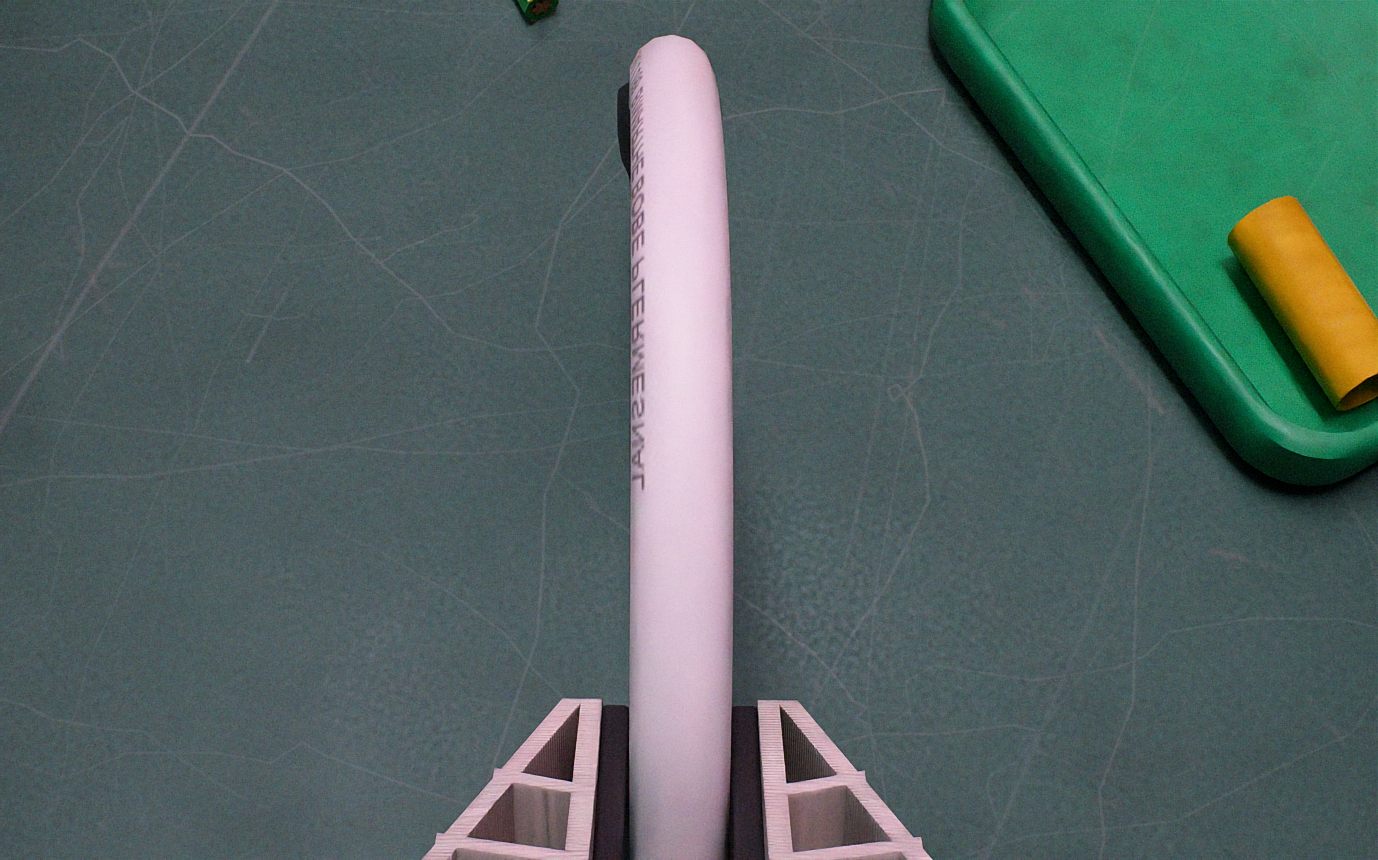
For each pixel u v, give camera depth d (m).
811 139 0.270
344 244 0.262
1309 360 0.248
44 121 0.269
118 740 0.234
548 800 0.144
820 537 0.246
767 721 0.153
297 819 0.230
